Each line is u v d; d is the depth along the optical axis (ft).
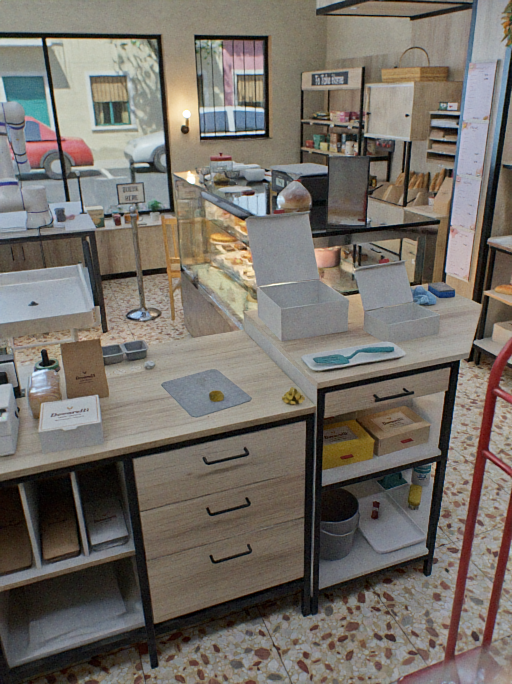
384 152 18.255
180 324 15.871
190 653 6.525
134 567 6.537
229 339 7.350
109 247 19.243
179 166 20.631
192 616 6.276
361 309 7.517
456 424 10.869
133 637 6.075
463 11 14.269
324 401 5.820
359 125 17.323
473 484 4.550
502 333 12.525
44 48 18.127
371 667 6.324
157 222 19.810
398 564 7.181
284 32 20.221
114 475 6.811
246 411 5.679
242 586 6.375
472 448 10.134
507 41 10.521
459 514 8.569
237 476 5.779
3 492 6.434
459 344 6.427
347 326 6.823
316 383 5.676
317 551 6.567
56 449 5.091
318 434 5.928
